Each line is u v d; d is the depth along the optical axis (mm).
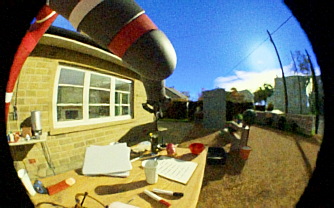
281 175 544
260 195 518
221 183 1100
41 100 760
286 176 419
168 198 309
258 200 463
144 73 166
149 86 322
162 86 339
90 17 59
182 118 8455
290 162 601
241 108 6327
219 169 1491
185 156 708
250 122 1516
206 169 1570
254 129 3893
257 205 397
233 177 1152
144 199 297
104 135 2274
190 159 655
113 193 298
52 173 661
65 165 1091
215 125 4910
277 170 724
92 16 59
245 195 678
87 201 194
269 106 11553
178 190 357
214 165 1662
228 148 2341
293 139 1261
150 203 277
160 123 7264
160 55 141
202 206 755
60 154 1088
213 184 1127
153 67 154
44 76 748
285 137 1742
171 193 326
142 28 102
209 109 5027
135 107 3445
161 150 833
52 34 461
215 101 4875
